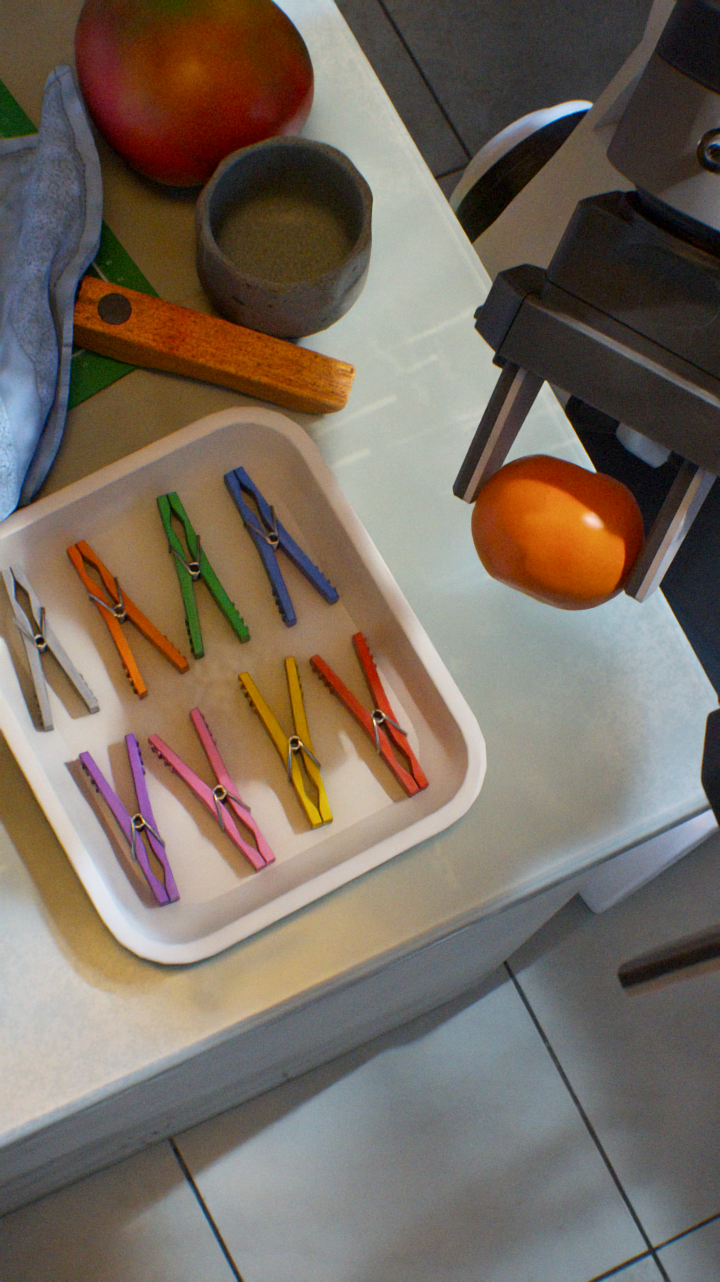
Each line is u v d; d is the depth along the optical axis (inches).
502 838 36.09
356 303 38.35
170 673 36.18
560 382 29.36
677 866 68.47
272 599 36.66
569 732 36.65
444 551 37.29
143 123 36.16
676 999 67.38
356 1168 65.24
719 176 27.04
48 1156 47.23
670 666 37.09
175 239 38.39
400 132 39.32
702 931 22.74
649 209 28.60
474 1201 65.27
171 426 37.47
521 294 29.27
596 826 36.27
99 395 37.51
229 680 36.24
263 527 36.97
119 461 36.40
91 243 36.25
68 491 36.19
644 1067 66.74
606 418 47.88
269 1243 64.44
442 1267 64.67
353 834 35.67
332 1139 65.41
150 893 35.20
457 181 74.03
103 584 36.48
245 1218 64.58
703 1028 67.21
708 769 20.99
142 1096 43.19
